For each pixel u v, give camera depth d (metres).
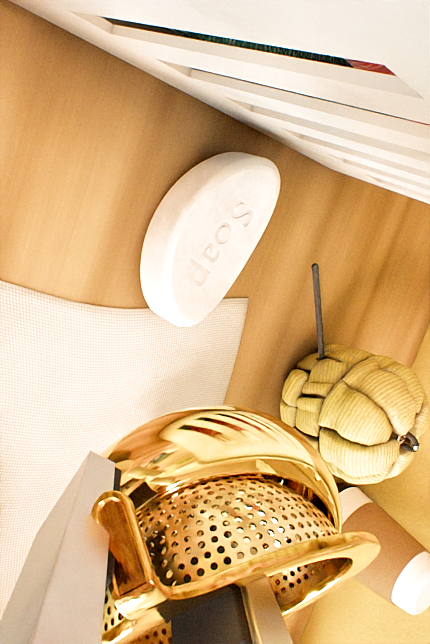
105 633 0.098
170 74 0.233
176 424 0.130
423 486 0.525
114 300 0.298
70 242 0.270
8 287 0.257
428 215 0.468
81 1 0.159
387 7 0.078
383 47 0.094
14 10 0.221
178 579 0.103
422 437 0.530
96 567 0.082
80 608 0.073
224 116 0.303
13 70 0.229
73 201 0.264
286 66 0.140
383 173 0.278
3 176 0.240
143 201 0.288
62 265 0.272
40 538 0.107
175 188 0.289
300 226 0.371
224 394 0.377
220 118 0.301
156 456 0.124
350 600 0.560
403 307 0.493
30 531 0.313
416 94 0.115
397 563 0.451
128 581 0.087
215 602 0.104
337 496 0.141
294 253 0.377
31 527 0.313
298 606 0.145
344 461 0.367
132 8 0.141
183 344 0.339
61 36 0.236
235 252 0.306
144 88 0.268
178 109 0.283
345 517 0.486
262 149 0.328
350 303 0.439
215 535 0.107
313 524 0.115
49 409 0.294
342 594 0.567
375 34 0.089
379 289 0.458
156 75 0.255
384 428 0.357
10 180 0.242
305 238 0.379
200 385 0.360
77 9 0.174
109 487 0.105
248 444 0.127
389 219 0.434
